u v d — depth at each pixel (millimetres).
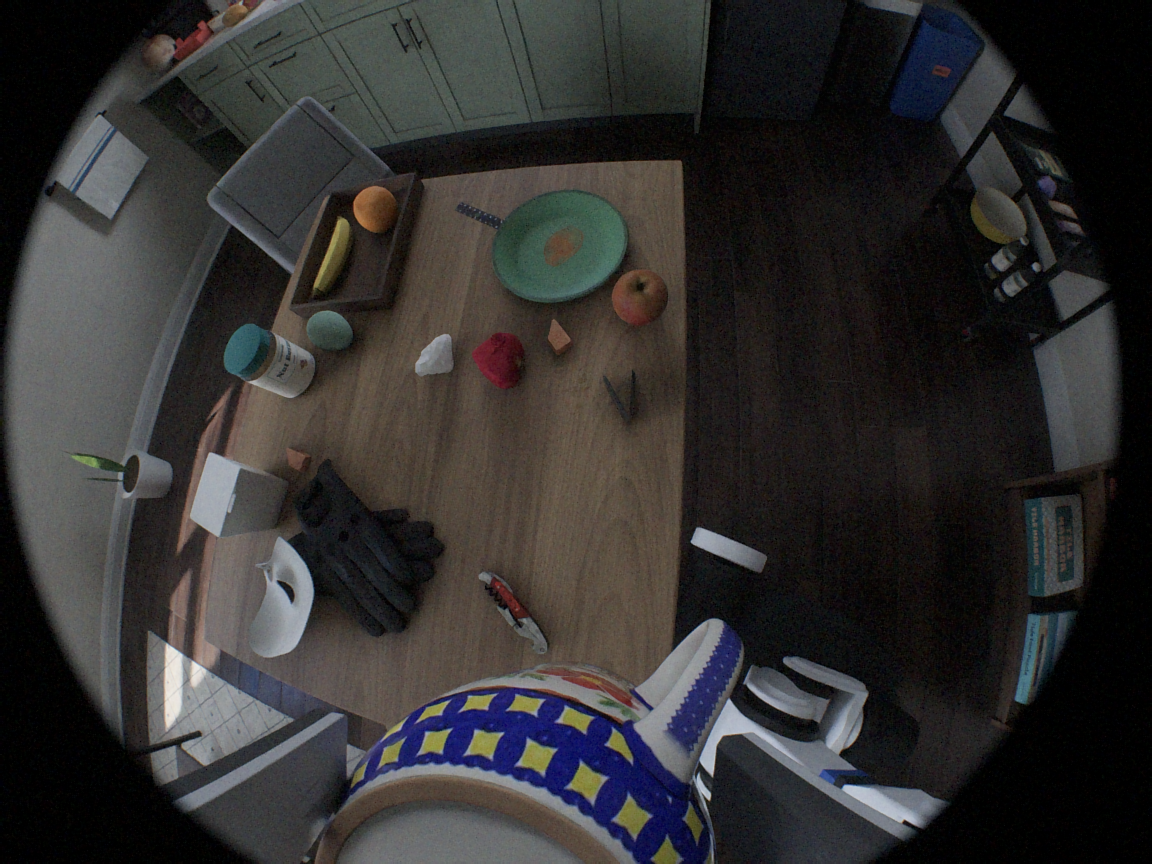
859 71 1282
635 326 499
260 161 713
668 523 421
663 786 60
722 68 1294
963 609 865
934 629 872
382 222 591
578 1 1083
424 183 656
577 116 1552
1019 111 881
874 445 1069
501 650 410
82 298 1246
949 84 1157
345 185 815
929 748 754
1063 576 694
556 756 60
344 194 658
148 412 1640
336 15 1107
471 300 557
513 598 416
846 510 1034
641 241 536
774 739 396
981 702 752
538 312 530
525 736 63
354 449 519
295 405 562
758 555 890
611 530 430
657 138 1579
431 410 515
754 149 1477
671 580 403
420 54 1295
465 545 453
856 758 585
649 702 104
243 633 466
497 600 424
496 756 58
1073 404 834
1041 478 776
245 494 443
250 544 506
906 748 548
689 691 81
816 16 1000
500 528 452
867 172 1355
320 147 768
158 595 1362
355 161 812
